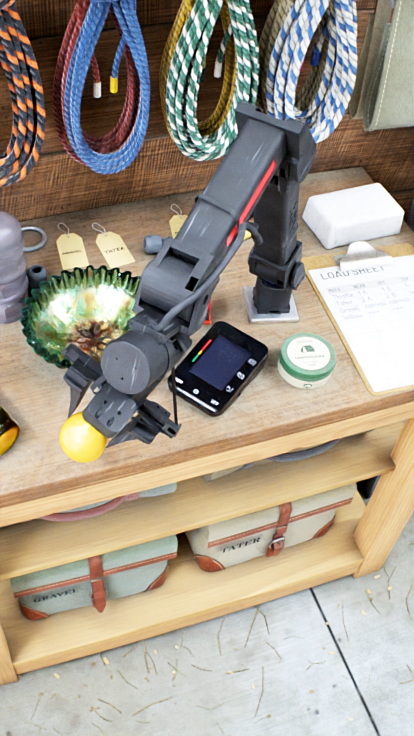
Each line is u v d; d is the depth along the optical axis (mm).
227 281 1394
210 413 1195
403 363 1300
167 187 1522
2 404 1194
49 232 1442
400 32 1193
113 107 1346
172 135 1238
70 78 1096
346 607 1882
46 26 1185
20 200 1425
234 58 1202
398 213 1472
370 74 1289
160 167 1479
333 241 1455
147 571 1670
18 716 1658
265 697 1730
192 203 1522
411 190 1763
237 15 1078
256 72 1168
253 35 1123
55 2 1159
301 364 1240
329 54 1210
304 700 1731
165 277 885
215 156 1267
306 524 1774
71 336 1275
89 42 1042
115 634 1692
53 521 1476
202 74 1181
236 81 1198
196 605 1750
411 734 1691
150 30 1255
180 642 1799
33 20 1170
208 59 1335
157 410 1009
